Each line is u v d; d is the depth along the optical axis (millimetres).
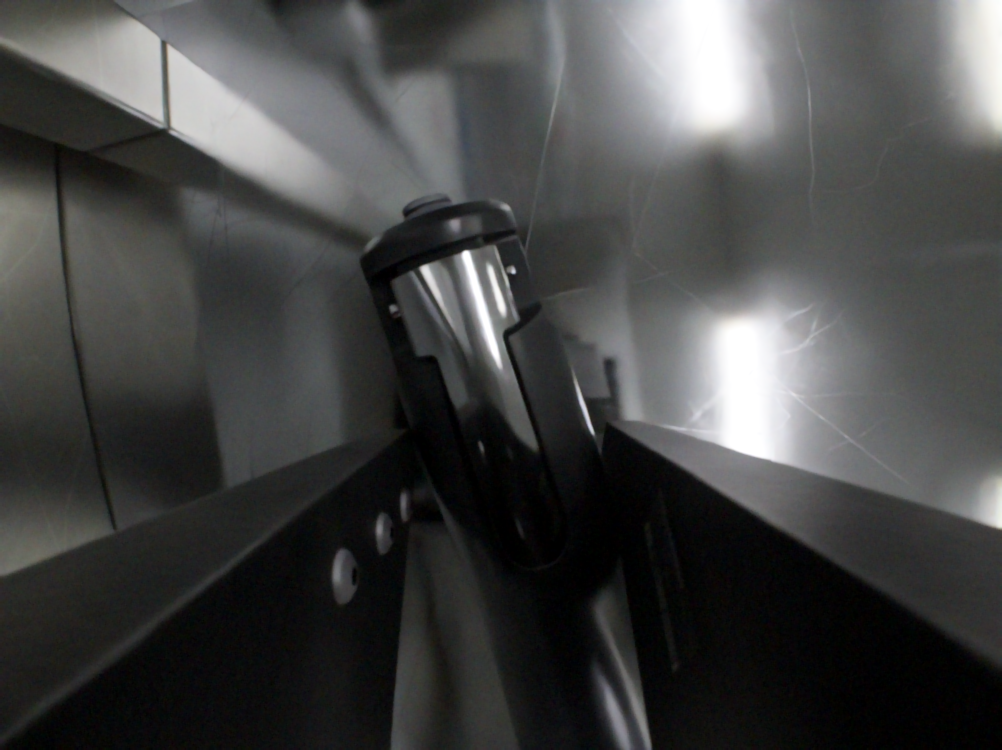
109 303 115
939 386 116
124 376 117
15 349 97
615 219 112
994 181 110
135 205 112
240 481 120
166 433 119
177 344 116
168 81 109
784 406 117
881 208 111
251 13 107
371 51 108
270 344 116
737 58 107
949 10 104
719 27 107
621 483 91
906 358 115
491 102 109
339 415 118
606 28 107
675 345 116
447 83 109
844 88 108
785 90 108
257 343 116
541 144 110
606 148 110
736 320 115
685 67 108
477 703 127
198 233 113
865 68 107
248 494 53
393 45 108
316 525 50
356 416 118
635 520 81
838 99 108
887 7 105
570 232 113
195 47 108
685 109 109
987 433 118
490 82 109
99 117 94
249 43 108
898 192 111
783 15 106
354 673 58
